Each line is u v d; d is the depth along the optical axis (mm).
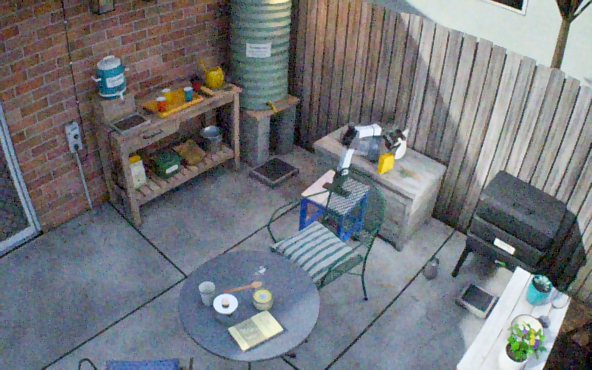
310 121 4186
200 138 3991
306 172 4045
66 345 2407
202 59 3711
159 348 2486
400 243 3217
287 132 4128
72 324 2545
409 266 3142
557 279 2968
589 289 2754
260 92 3674
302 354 2523
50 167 3013
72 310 2636
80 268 2947
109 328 2561
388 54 3259
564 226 2759
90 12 2691
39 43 2499
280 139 4175
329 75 3770
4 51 2314
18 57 2420
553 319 1550
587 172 2474
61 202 3225
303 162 4174
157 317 2674
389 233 3263
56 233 3216
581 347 2472
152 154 3779
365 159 3234
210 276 2084
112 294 2788
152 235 3283
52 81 2719
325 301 2864
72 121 3002
